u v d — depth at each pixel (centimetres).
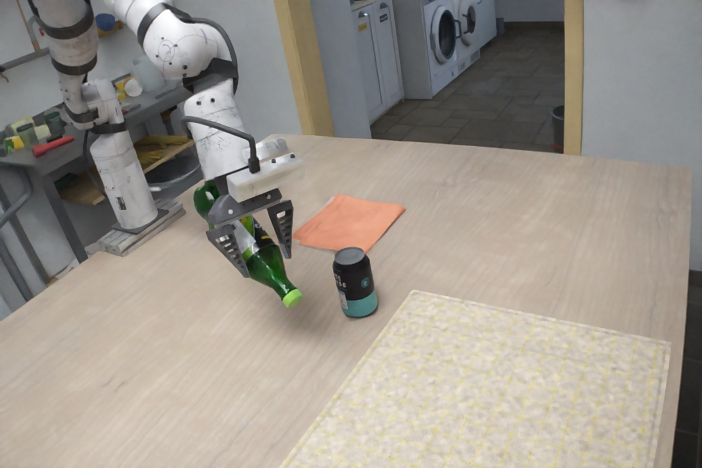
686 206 93.5
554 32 554.3
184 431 68.4
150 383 77.4
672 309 72.0
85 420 72.4
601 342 69.1
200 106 65.3
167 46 62.0
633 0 145.1
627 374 63.6
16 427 72.7
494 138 326.9
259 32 223.4
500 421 61.6
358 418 65.8
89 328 91.9
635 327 70.6
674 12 141.4
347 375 73.0
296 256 101.3
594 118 172.3
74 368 82.8
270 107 244.0
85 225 238.4
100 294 101.1
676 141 161.4
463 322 77.6
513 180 112.9
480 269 88.4
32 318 97.7
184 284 99.3
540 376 66.3
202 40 63.9
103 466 64.8
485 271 87.7
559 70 430.6
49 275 225.3
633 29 150.3
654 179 103.9
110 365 82.3
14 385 81.1
